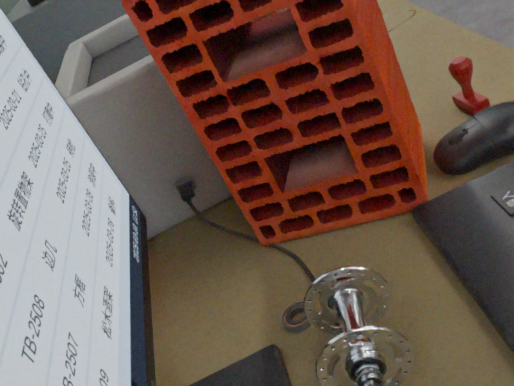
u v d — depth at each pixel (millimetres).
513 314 442
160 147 731
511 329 433
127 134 715
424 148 684
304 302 489
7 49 454
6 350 260
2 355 256
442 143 629
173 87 561
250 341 559
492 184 564
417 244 565
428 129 711
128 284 453
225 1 575
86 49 957
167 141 729
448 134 630
